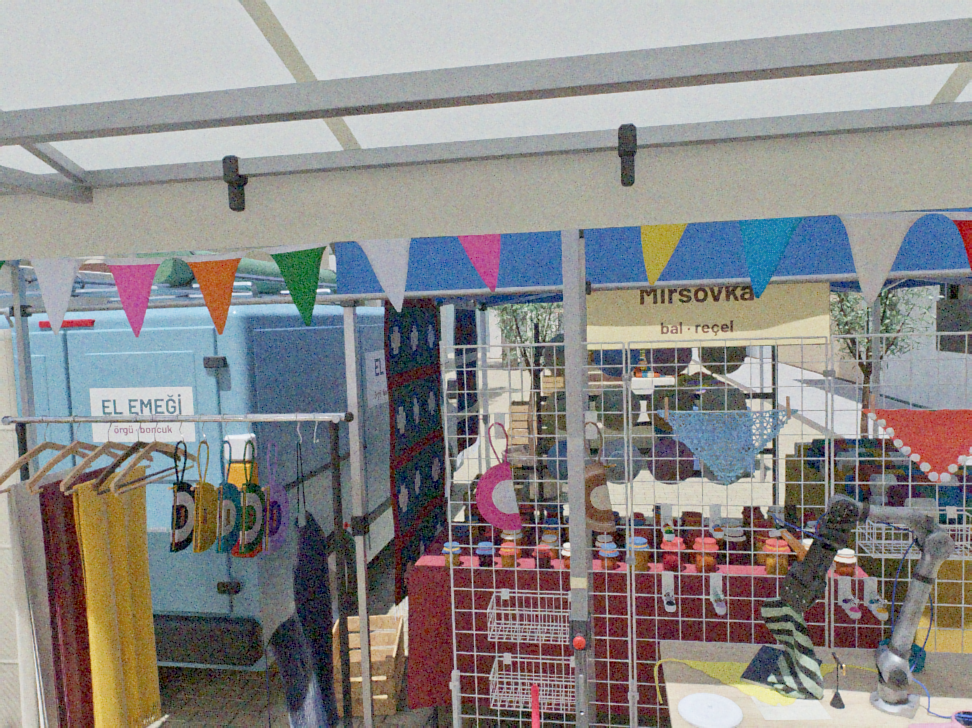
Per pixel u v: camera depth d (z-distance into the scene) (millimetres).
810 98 1093
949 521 2956
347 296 2440
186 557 3109
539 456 5315
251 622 3069
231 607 3104
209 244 1339
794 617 1918
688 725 1763
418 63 1028
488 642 2858
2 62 1050
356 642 3656
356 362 2713
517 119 1164
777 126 1118
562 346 5091
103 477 2130
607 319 2566
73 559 2303
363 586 2768
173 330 3039
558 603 2805
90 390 3119
